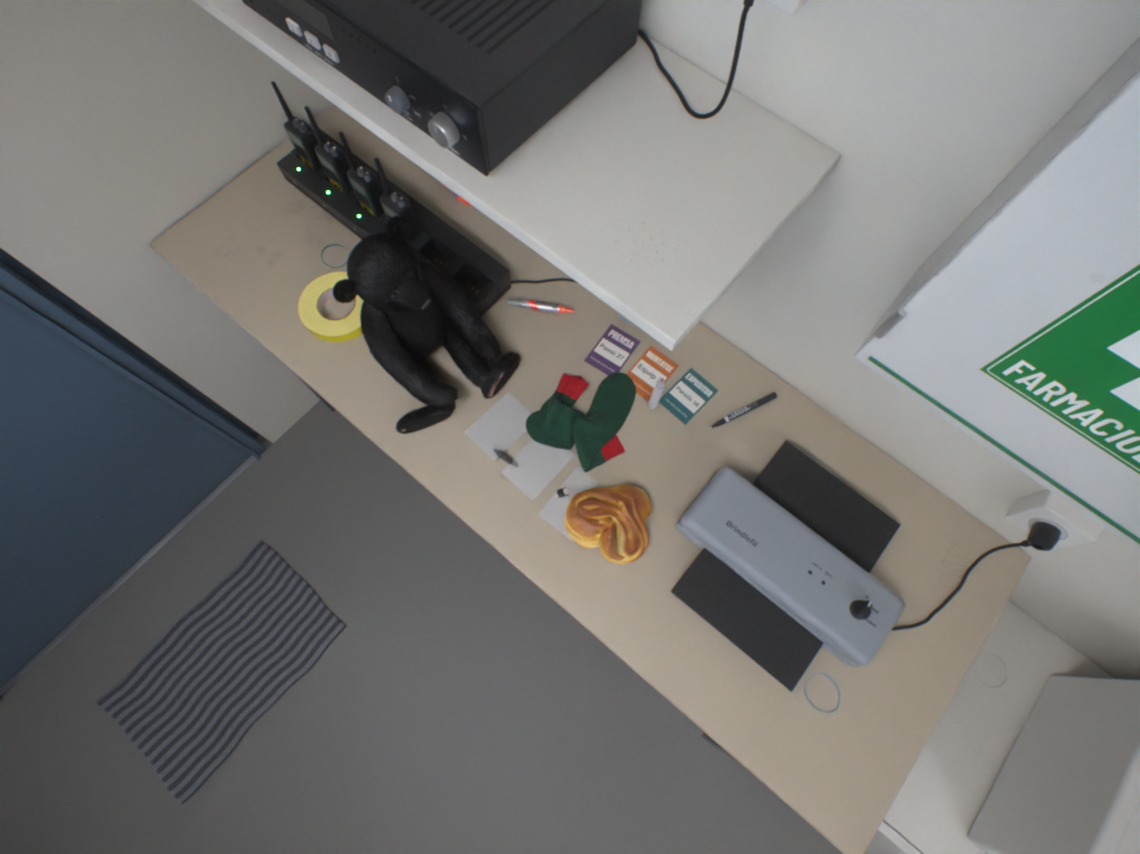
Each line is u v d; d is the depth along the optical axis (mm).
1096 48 505
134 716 1739
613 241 679
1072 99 541
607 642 994
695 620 1008
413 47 635
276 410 1930
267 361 1750
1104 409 555
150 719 1738
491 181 703
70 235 1111
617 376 1150
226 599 1854
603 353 1169
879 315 881
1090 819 886
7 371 1196
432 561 1912
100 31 955
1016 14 523
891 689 980
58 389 1307
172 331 1423
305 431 2047
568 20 653
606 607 1012
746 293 1044
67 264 1139
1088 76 522
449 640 1835
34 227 1056
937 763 1107
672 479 1089
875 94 652
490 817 1682
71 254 1133
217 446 1843
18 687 1765
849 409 1094
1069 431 599
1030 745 1077
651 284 661
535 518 1060
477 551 1926
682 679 977
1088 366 534
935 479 1079
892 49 608
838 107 690
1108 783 900
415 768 1718
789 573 957
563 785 1713
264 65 1196
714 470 1096
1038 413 608
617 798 1705
